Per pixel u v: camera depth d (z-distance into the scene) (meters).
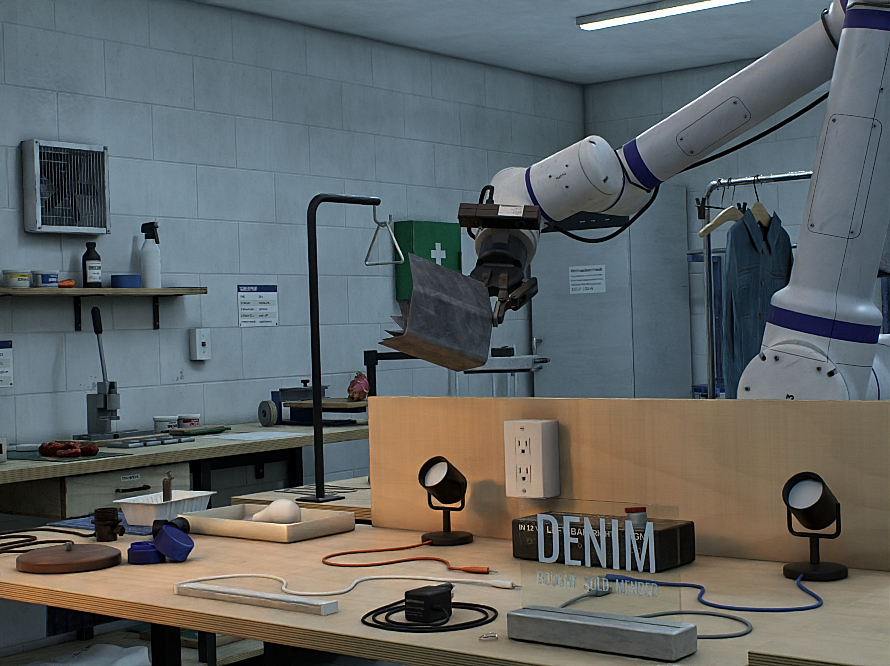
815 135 6.464
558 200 2.181
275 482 5.430
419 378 6.140
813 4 5.540
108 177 4.743
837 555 1.825
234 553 2.098
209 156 5.199
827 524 1.757
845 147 1.909
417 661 1.455
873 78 1.888
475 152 6.503
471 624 1.529
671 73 6.928
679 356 6.768
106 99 4.830
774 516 1.880
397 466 2.297
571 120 7.156
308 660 5.020
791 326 1.937
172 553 2.016
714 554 1.937
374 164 5.936
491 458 2.176
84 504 3.903
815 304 1.918
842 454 1.818
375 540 2.183
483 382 6.510
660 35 6.048
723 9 5.579
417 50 6.182
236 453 4.326
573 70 6.820
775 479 1.878
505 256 2.127
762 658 1.210
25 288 4.368
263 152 5.420
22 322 4.542
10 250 4.513
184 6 5.120
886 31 1.879
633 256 6.446
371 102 5.930
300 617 1.612
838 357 1.916
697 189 6.852
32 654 4.462
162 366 4.999
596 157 2.142
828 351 1.913
